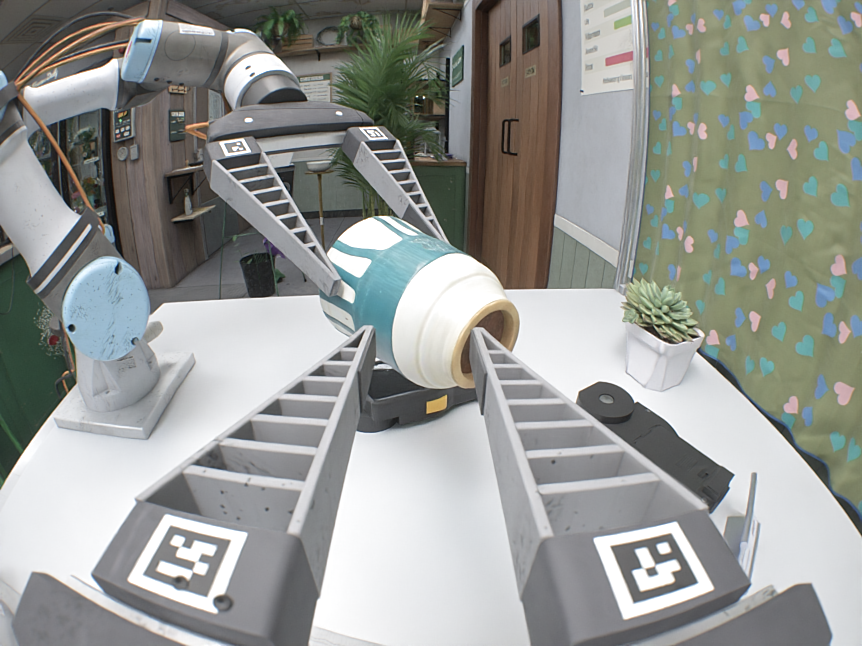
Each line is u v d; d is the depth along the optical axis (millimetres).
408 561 274
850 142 221
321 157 4831
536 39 4109
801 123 290
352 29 3660
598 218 1017
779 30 265
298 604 54
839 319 286
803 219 326
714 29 393
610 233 959
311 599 62
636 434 351
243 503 74
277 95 275
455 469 367
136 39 211
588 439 99
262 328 618
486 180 2667
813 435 314
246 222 4759
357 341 157
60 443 324
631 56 715
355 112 313
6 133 143
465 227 3118
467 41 2596
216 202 3748
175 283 2996
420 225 273
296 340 586
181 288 2915
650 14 539
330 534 83
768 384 405
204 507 76
